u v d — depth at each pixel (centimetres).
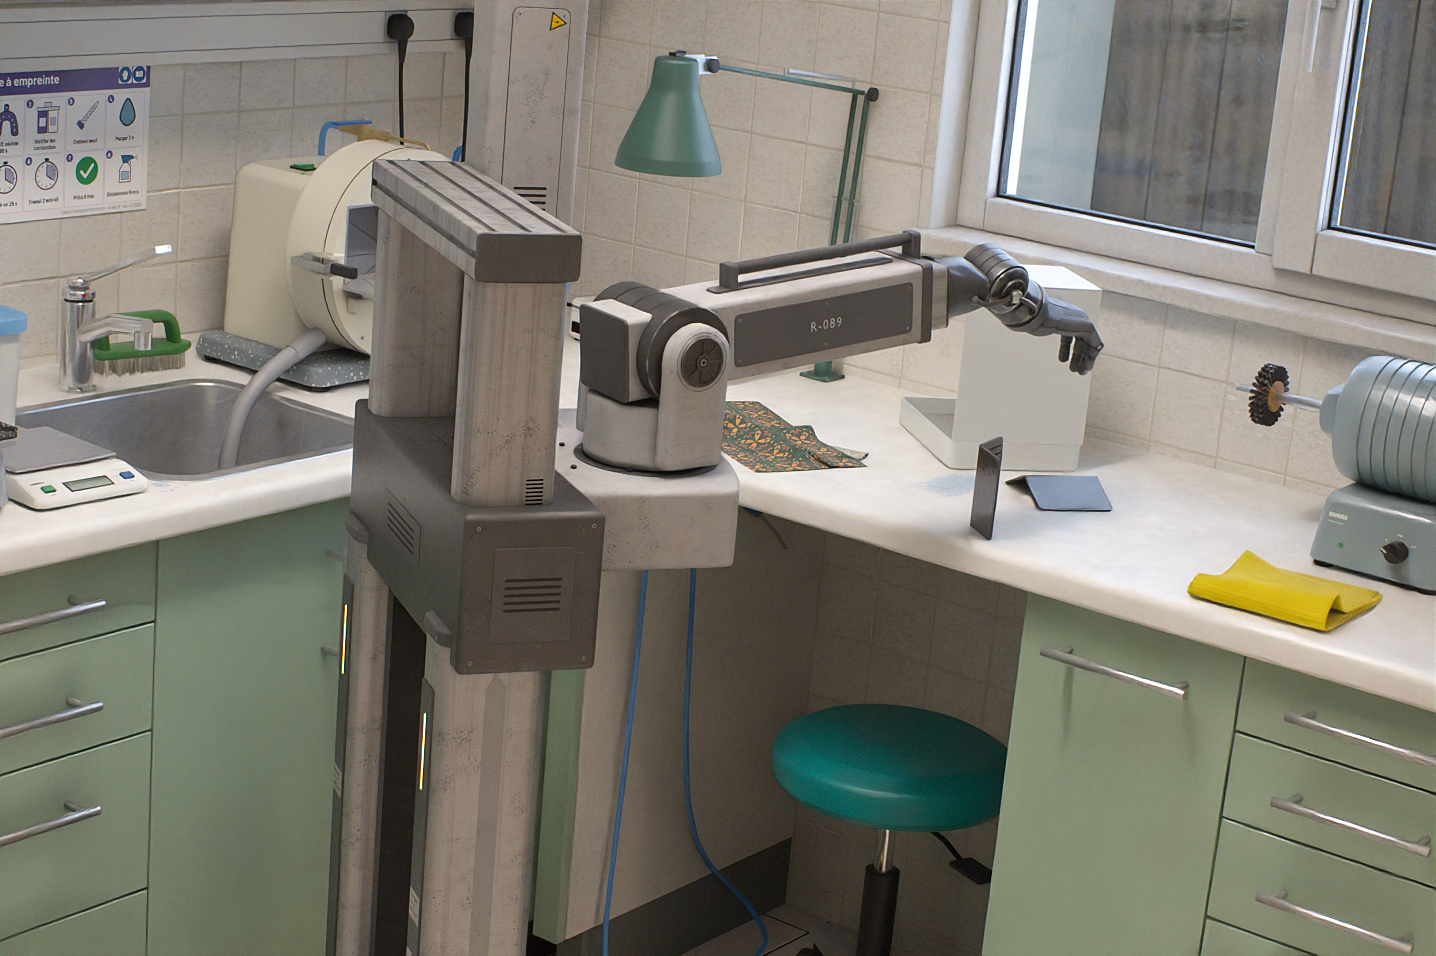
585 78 422.6
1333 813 295.6
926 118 383.9
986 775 353.6
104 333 342.8
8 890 298.6
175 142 369.9
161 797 315.2
